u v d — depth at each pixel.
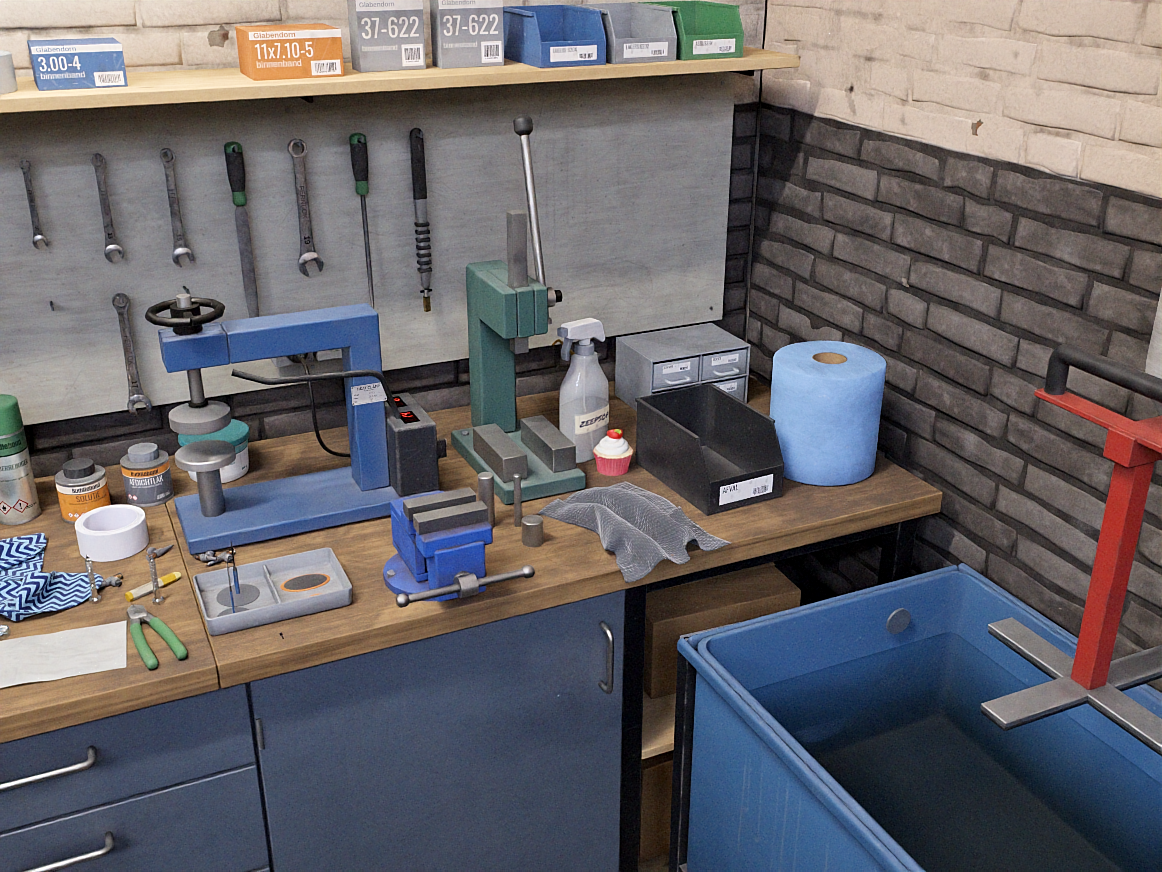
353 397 1.859
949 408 2.028
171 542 1.836
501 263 2.046
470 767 1.811
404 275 2.185
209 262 2.027
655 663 2.069
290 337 1.780
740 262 2.513
